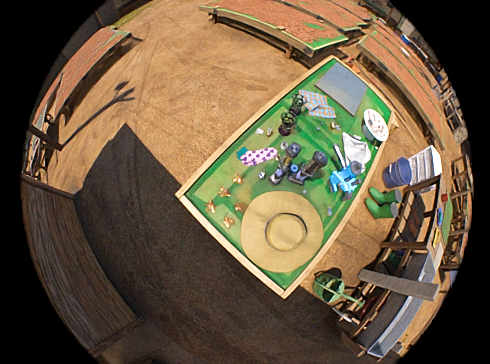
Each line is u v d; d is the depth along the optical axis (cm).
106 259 144.8
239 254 85.9
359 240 152.6
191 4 275.0
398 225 138.4
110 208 158.0
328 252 151.1
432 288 37.3
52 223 85.3
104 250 147.1
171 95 187.2
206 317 136.9
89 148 175.0
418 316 108.7
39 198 72.2
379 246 150.1
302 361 119.6
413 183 149.9
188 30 226.4
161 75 196.7
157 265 147.4
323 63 115.1
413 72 178.1
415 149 178.0
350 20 200.0
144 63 207.2
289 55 194.9
